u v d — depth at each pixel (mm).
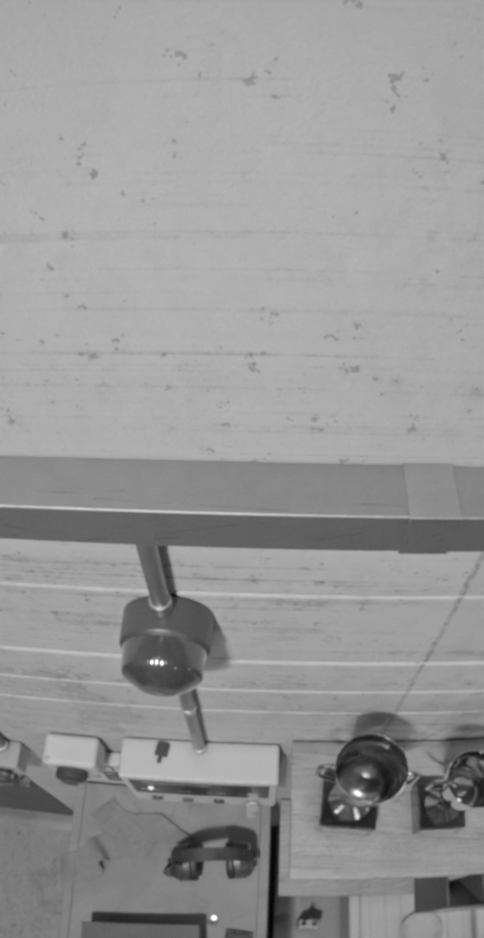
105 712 1076
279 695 963
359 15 280
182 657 690
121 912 1337
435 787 1027
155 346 451
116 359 461
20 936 2301
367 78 304
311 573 678
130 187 359
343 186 353
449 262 387
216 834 1454
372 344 440
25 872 2475
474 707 998
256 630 790
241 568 676
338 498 511
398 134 327
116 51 298
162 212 371
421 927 1593
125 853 1423
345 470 527
